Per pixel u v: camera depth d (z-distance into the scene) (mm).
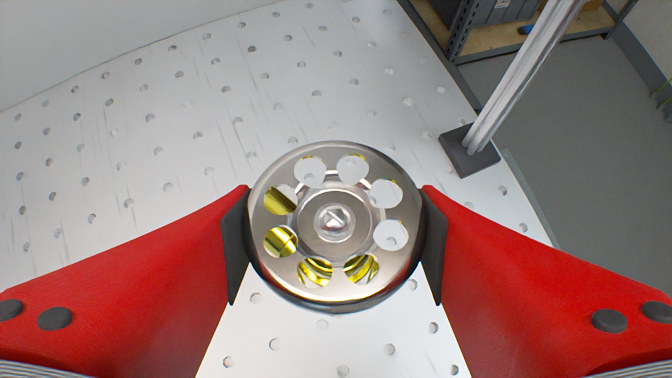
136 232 441
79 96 506
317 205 99
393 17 594
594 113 1452
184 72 529
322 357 406
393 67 555
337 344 412
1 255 410
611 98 1497
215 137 494
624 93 1520
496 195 491
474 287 64
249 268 437
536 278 51
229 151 488
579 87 1497
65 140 478
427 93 542
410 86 544
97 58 516
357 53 560
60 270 51
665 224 1286
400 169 100
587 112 1450
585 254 1218
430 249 94
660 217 1296
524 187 1294
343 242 95
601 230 1256
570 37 1512
